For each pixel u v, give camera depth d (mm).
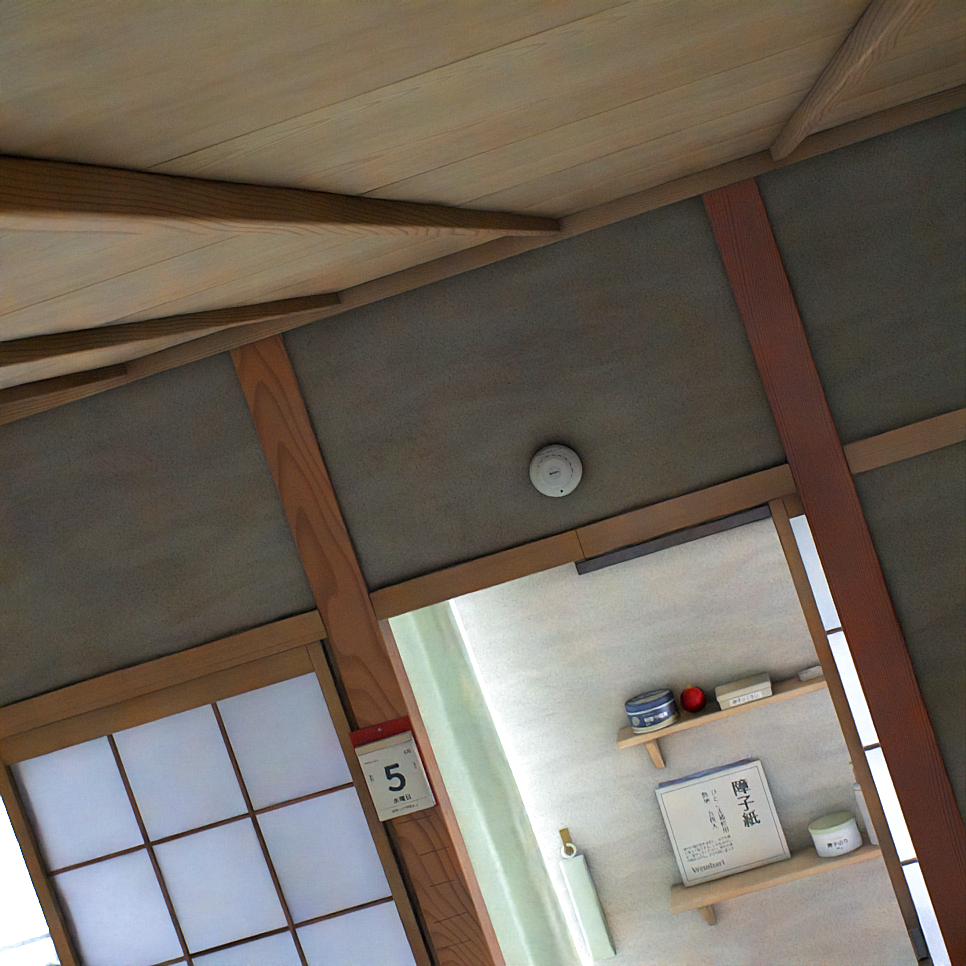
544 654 5071
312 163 1312
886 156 3924
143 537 4155
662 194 3942
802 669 5010
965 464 3973
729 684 4991
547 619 5060
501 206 2739
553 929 4907
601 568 5004
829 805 5040
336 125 1142
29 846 4258
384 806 4133
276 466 4096
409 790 4124
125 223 1023
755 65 1710
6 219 845
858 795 4895
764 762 5045
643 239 3988
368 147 1328
